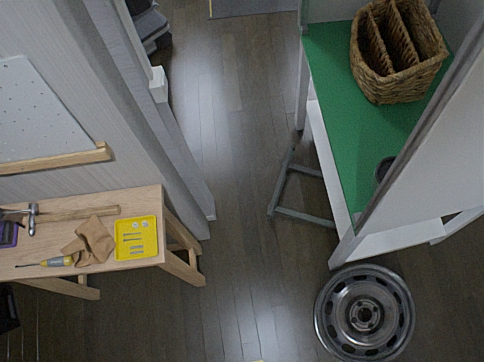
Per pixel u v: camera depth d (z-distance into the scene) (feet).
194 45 7.754
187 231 4.825
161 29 7.156
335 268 5.545
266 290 5.455
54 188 3.232
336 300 4.989
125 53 2.463
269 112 7.085
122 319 4.949
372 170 3.856
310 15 4.721
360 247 5.193
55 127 2.374
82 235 3.197
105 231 3.277
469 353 5.200
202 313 5.166
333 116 4.145
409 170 2.123
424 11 3.968
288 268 5.664
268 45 7.942
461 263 5.950
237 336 5.059
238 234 5.853
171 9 8.254
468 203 3.458
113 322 4.905
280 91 7.358
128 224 3.344
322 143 5.989
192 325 5.057
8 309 4.677
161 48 7.632
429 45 3.989
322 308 4.978
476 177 2.674
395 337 5.265
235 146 6.648
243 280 5.493
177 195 3.999
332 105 4.218
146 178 3.473
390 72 3.897
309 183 6.436
